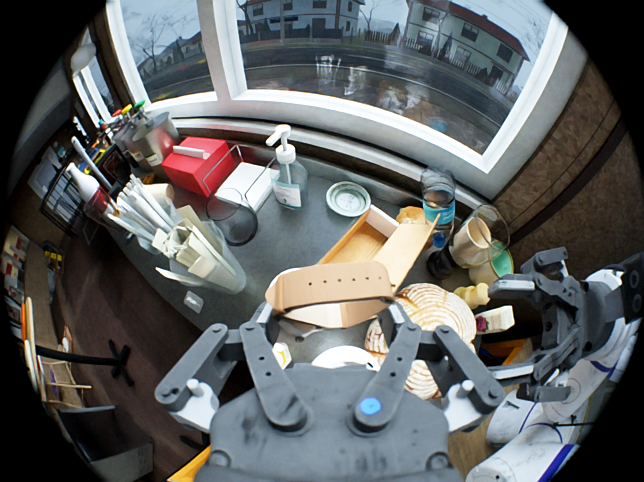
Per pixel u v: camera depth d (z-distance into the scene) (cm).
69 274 96.8
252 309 32.5
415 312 26.8
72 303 82.2
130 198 17.3
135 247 35.9
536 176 20.8
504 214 33.4
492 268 27.9
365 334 31.5
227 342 8.4
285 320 11.0
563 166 13.9
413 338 8.1
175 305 31.1
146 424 56.6
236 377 95.1
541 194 22.4
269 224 40.2
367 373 6.5
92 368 59.6
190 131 52.5
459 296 32.7
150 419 61.2
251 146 40.6
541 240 30.1
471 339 24.8
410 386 21.8
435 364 8.1
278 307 9.4
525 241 34.4
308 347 30.2
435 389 21.4
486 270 29.7
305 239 39.0
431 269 36.0
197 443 61.2
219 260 26.0
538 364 5.0
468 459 16.5
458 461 17.1
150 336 97.0
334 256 37.4
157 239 18.7
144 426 54.4
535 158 18.4
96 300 96.5
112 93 32.4
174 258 18.4
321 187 45.1
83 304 88.6
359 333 31.6
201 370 6.0
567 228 20.9
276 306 9.5
